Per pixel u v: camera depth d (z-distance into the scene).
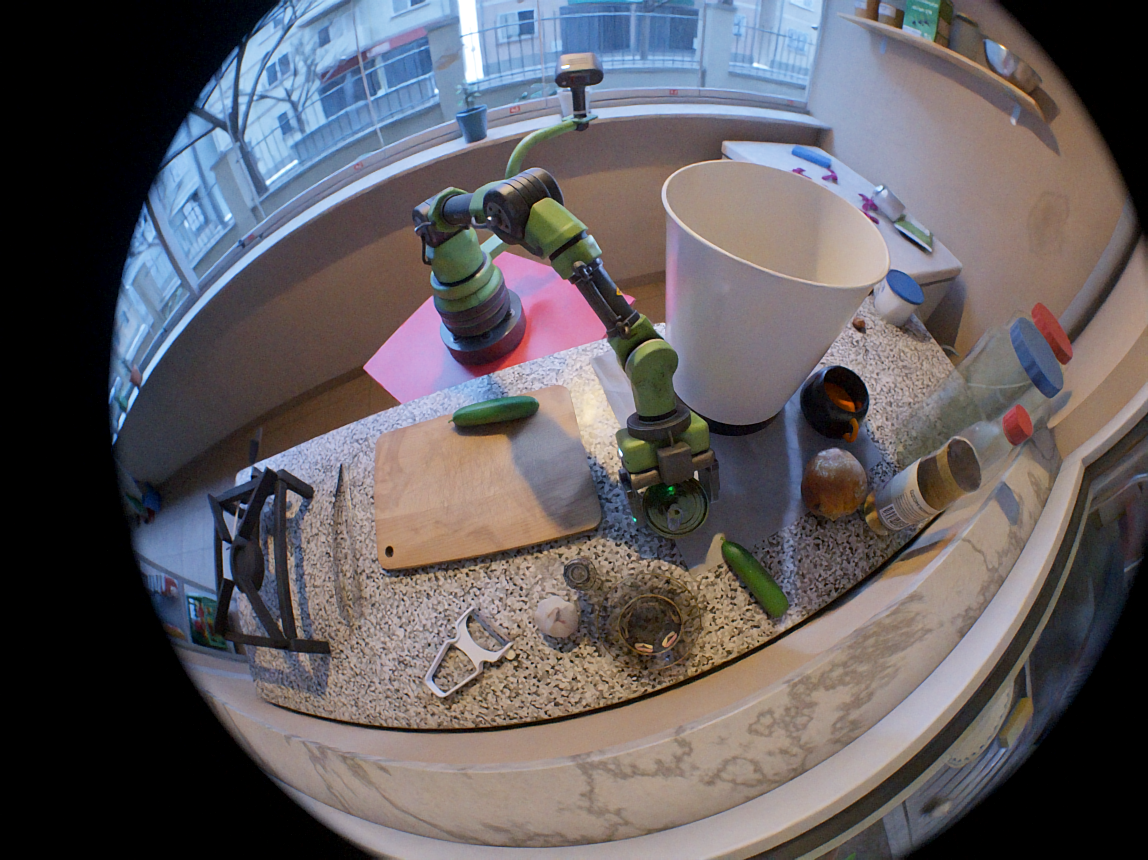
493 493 0.440
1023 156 0.440
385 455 0.459
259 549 0.293
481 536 0.409
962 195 0.799
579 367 0.568
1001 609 0.148
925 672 0.158
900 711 0.136
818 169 1.131
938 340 1.178
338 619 0.324
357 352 1.467
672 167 1.377
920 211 1.034
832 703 0.161
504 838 0.089
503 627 0.362
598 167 1.271
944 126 0.705
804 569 0.404
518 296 0.685
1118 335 0.143
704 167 0.359
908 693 0.151
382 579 0.373
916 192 1.008
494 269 0.588
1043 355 0.229
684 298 0.343
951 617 0.180
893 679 0.162
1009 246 0.683
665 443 0.369
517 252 1.470
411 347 0.674
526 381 0.553
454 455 0.466
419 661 0.319
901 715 0.130
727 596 0.391
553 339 0.683
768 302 0.274
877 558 0.403
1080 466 0.181
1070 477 0.189
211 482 1.098
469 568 0.399
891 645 0.179
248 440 1.318
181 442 0.919
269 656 0.236
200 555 0.786
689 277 0.314
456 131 0.998
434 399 0.532
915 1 0.330
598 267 0.321
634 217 1.545
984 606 0.176
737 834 0.083
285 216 0.826
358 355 1.484
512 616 0.370
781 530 0.435
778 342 0.313
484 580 0.392
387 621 0.341
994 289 0.819
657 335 0.360
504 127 1.016
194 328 0.682
